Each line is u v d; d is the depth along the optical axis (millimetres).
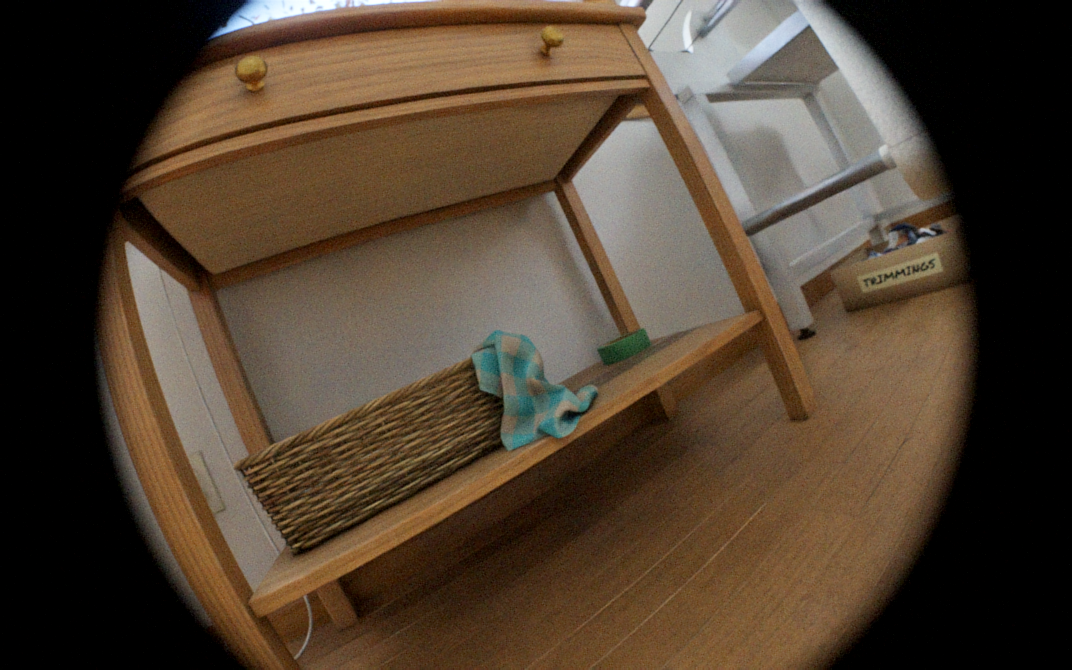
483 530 757
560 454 850
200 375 625
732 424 720
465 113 478
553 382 889
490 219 905
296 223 583
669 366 507
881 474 384
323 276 740
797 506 414
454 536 734
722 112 1364
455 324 825
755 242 1022
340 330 735
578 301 956
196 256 520
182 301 632
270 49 372
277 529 374
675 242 1124
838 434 507
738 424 707
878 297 939
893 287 895
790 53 1015
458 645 439
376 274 781
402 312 787
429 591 603
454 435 460
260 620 293
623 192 1082
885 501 343
